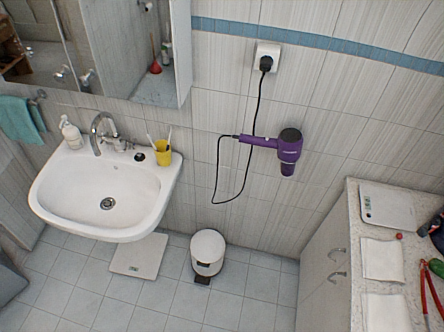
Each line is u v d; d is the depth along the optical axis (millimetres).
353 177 1137
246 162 1219
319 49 785
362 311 813
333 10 695
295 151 958
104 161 1243
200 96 1004
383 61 761
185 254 1832
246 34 800
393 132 931
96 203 1246
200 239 1598
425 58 718
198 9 776
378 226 1001
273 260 1828
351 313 814
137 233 1020
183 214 1715
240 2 737
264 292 1702
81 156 1239
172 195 1573
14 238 1648
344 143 1018
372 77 806
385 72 783
